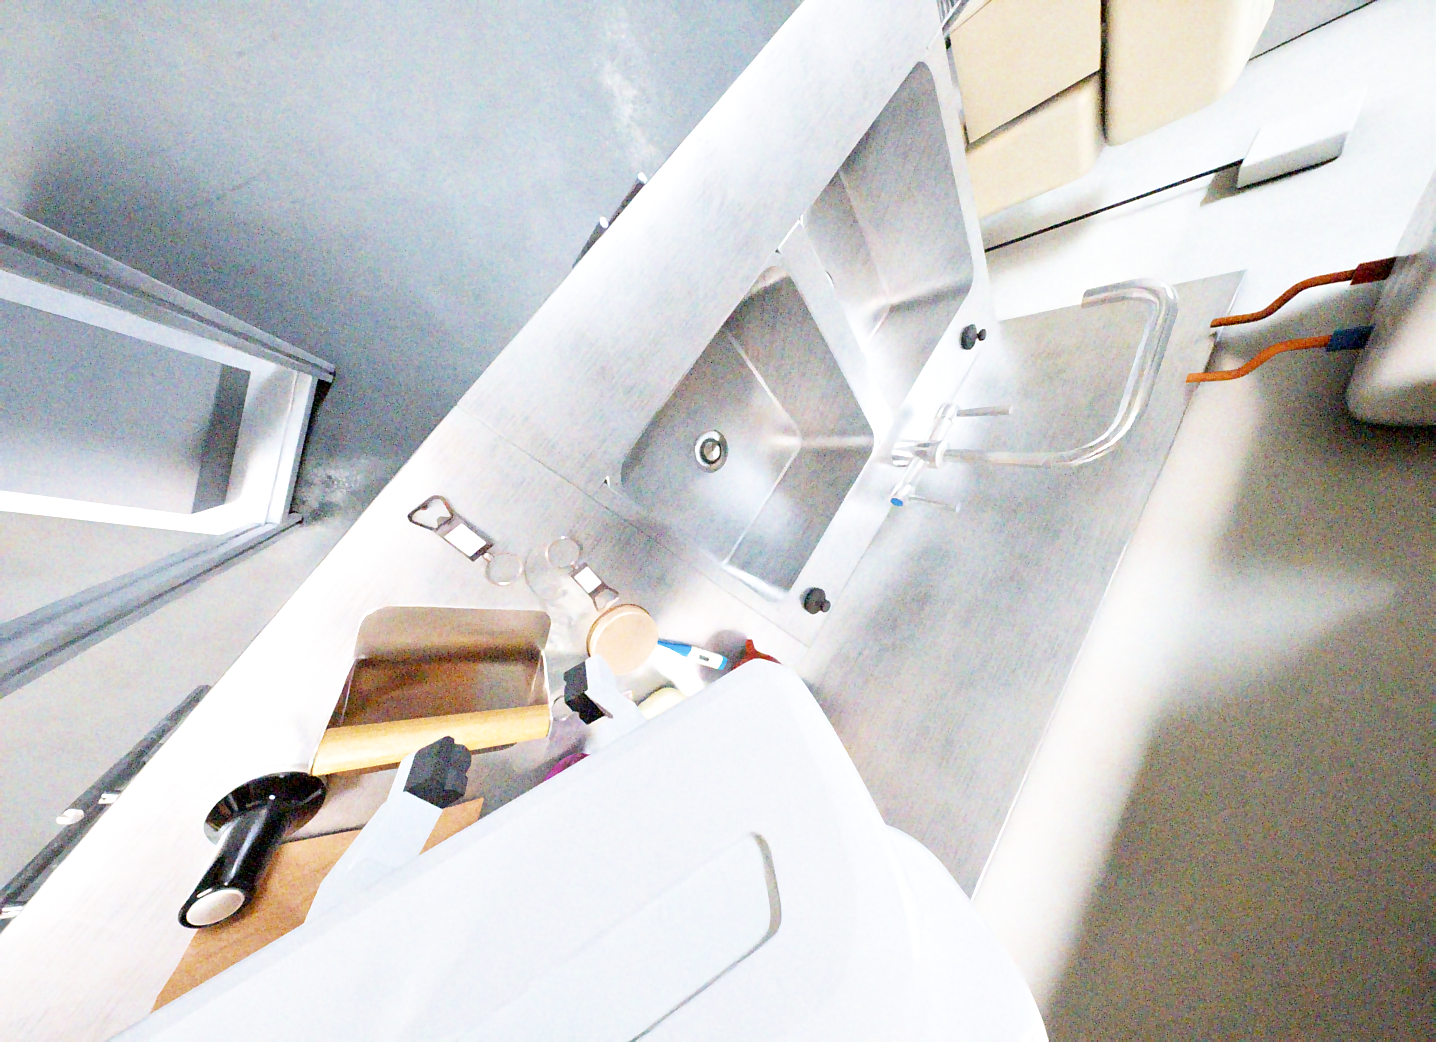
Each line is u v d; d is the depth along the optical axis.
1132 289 0.405
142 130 0.644
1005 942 0.342
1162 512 0.434
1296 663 0.323
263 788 0.254
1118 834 0.335
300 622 0.256
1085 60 0.566
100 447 0.552
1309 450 0.386
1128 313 0.578
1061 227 0.787
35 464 0.526
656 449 0.559
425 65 0.814
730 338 0.589
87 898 0.229
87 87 0.609
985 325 0.720
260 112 0.708
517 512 0.319
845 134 0.428
